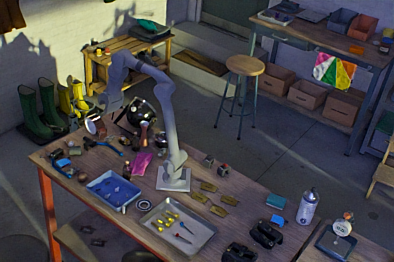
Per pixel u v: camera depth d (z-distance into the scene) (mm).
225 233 1796
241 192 2002
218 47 4347
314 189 1783
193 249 1710
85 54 3751
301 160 3536
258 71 3371
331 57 3283
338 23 3697
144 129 2149
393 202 3239
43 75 3525
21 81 3377
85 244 2293
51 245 2401
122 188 1943
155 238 1739
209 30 4624
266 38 4299
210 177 2064
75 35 3620
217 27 4665
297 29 3508
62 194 2974
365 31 3609
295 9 3806
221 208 1908
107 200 1875
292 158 3546
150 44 3935
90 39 3774
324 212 3083
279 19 3636
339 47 3300
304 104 3832
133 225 1782
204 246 1731
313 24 3632
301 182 3318
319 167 3486
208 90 4286
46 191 2162
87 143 2124
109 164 2067
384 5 3514
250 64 3454
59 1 3351
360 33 3434
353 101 3612
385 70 3728
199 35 4495
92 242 2301
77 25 3593
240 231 1813
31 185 3013
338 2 3726
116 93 1927
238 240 1773
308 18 3670
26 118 3409
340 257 1655
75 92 3710
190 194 1959
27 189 2979
